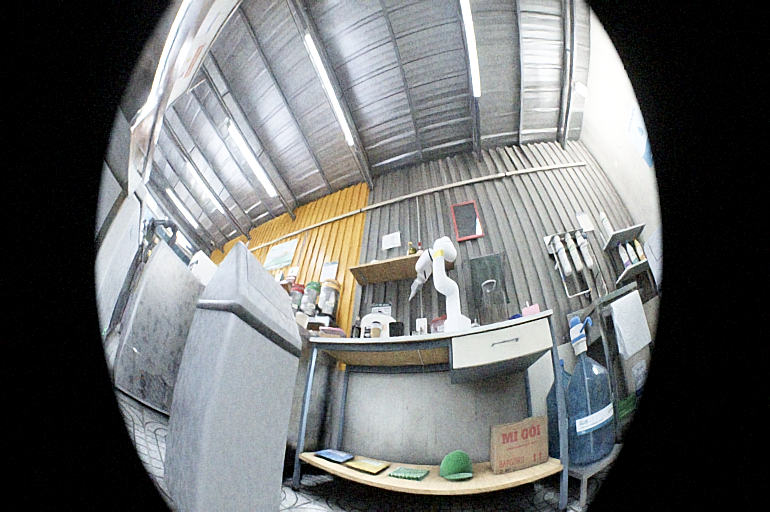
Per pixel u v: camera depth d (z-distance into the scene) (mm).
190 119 2076
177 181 3047
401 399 1293
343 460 896
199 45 820
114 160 190
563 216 1351
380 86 1967
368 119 2267
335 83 1920
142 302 563
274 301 680
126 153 187
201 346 422
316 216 2920
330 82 1730
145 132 230
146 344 549
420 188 2336
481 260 1455
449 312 1016
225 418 343
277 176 2955
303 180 3005
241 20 1286
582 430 390
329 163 2763
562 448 410
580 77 1124
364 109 2181
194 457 238
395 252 1980
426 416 1168
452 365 829
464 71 1667
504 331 778
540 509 369
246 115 2187
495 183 1889
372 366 1450
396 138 2383
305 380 1178
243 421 395
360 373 1509
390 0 1302
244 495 306
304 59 1742
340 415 1330
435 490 575
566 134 1539
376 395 1373
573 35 782
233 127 1972
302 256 2572
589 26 640
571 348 892
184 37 155
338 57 1756
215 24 792
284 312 717
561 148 1700
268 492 387
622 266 826
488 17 1200
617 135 860
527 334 717
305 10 1322
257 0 1172
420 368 1307
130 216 377
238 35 1408
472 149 2315
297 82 1948
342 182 2987
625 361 547
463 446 970
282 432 526
